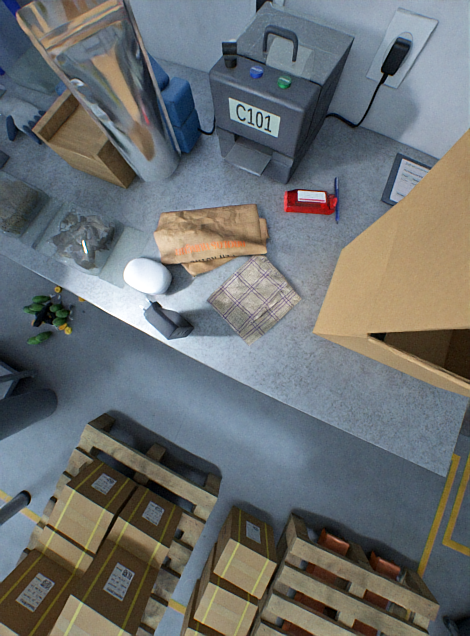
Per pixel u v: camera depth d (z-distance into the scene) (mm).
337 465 1004
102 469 857
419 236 140
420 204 156
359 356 323
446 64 274
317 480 992
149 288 308
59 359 1095
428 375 227
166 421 1043
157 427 1037
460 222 102
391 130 390
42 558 672
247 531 871
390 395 312
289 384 316
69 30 174
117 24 191
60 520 704
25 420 875
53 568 662
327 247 354
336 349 325
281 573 813
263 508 970
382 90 338
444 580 906
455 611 882
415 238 145
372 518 959
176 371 1086
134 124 272
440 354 317
